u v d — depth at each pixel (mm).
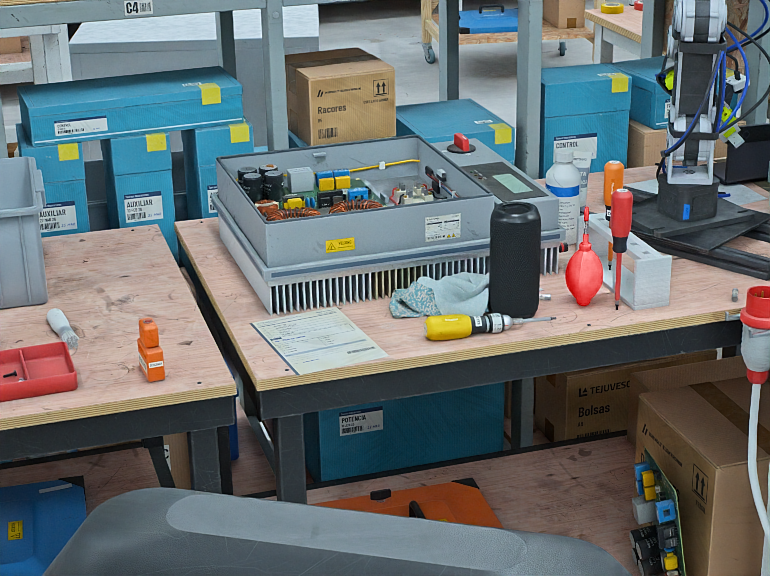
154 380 2081
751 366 2258
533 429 3368
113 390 2064
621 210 2219
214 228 2684
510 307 2246
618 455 3083
